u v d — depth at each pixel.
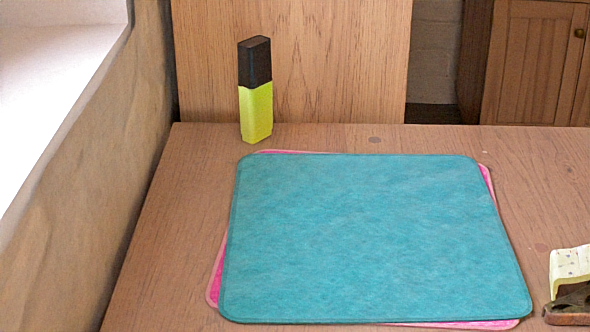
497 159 0.761
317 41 0.853
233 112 0.914
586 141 0.789
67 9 0.752
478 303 0.554
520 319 0.539
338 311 0.556
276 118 0.913
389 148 0.792
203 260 0.629
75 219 0.558
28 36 0.738
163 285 0.600
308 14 0.836
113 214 0.676
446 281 0.581
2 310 0.404
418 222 0.658
